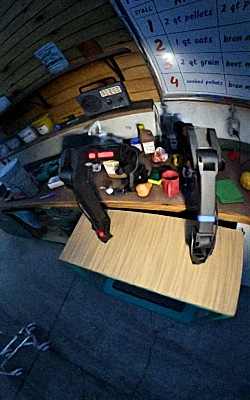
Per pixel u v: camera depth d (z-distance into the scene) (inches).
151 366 37.47
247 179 13.04
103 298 57.94
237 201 15.49
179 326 38.79
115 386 39.63
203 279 16.41
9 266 98.46
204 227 13.75
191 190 22.06
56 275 75.20
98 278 62.99
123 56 12.75
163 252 21.49
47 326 64.74
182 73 9.98
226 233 16.19
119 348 45.99
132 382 37.71
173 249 20.73
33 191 52.42
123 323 49.55
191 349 33.04
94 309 57.76
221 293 14.06
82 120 29.75
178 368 32.36
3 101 30.70
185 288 17.50
